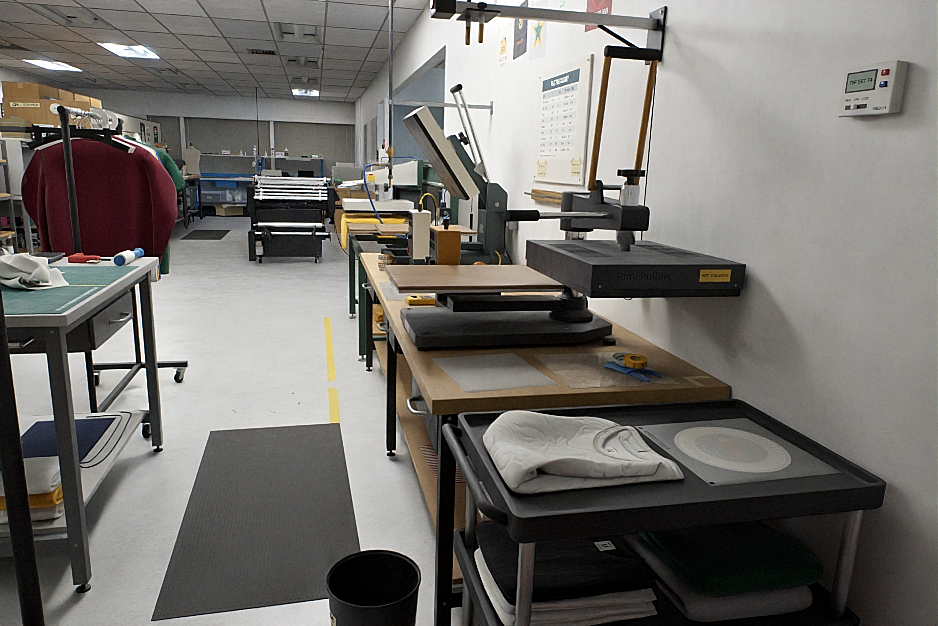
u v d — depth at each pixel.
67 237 3.111
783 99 1.531
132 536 2.270
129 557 2.151
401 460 2.918
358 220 4.876
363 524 2.393
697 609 1.261
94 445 2.499
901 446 1.238
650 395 1.689
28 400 3.472
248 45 8.824
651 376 1.790
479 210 3.732
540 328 2.076
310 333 4.998
